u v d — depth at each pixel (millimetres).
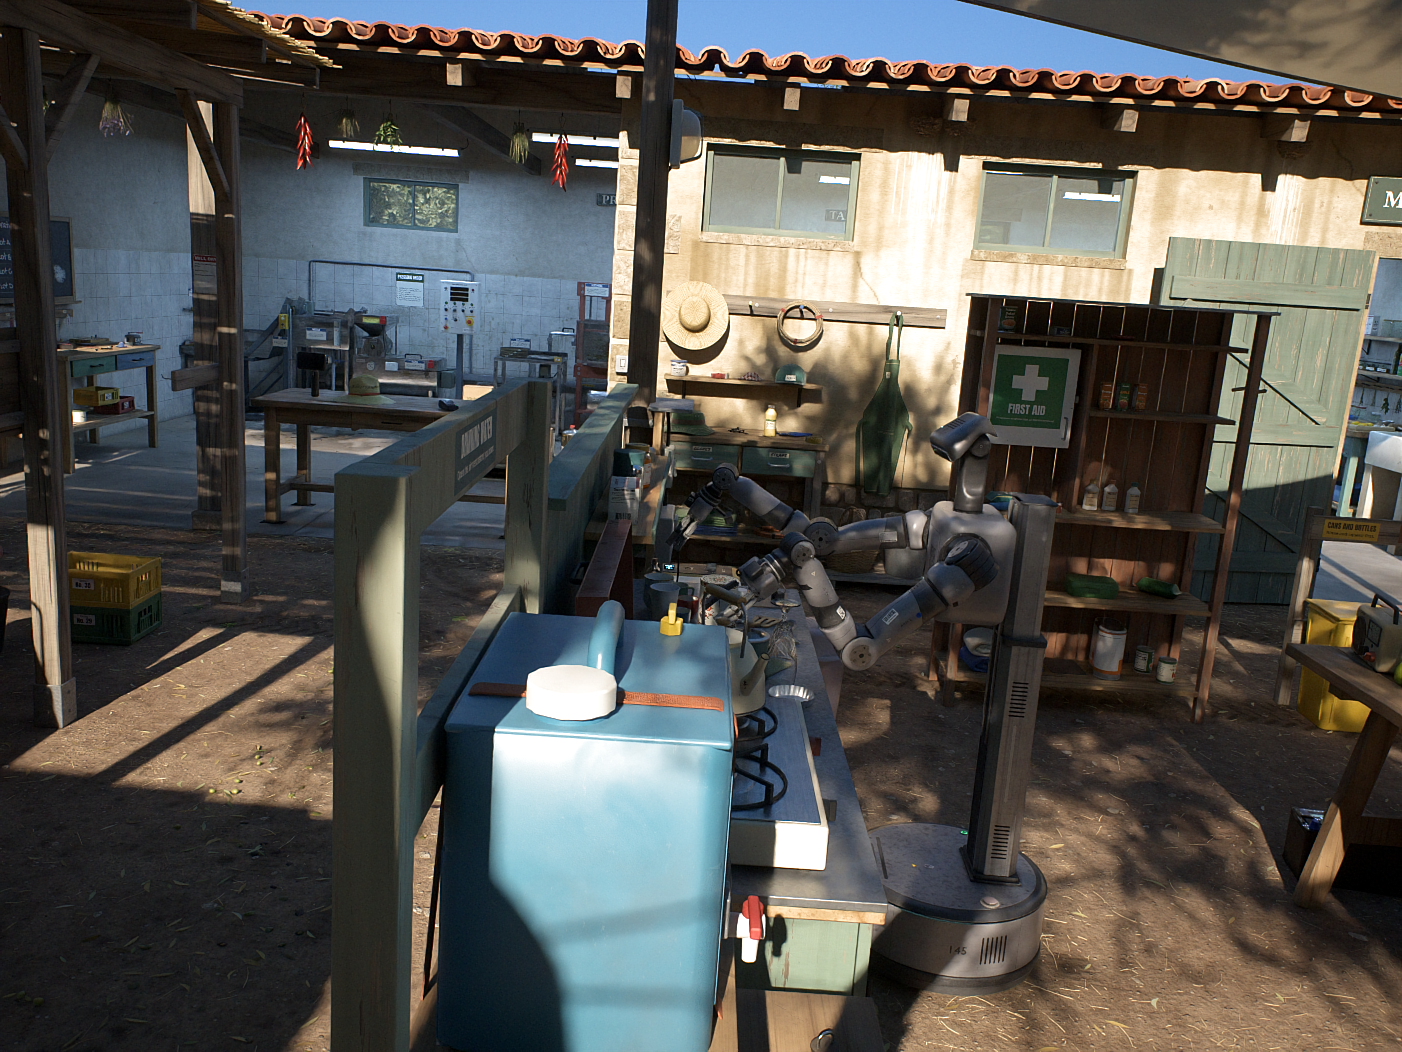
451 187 12470
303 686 4838
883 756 4535
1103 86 6424
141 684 4757
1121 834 4018
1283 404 6979
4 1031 2676
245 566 5937
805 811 1848
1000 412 5048
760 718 2224
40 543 4153
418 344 12747
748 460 6670
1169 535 5329
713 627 1297
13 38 3806
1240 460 4885
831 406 7159
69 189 9597
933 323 7027
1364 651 3499
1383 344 10450
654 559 3346
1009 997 3044
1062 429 5062
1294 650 3652
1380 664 3428
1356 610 5166
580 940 1017
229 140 5446
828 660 4468
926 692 5289
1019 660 2967
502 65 7581
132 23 4804
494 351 12757
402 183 12466
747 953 1199
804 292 7019
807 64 6257
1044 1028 2927
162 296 11310
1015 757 3020
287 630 5542
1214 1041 2931
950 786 4303
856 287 7013
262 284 12625
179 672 4915
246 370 12564
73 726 4317
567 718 985
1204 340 5146
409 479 751
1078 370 5009
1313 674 5246
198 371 5449
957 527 2846
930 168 6868
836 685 4559
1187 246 6679
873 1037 1547
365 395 7613
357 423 7503
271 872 3404
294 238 12528
